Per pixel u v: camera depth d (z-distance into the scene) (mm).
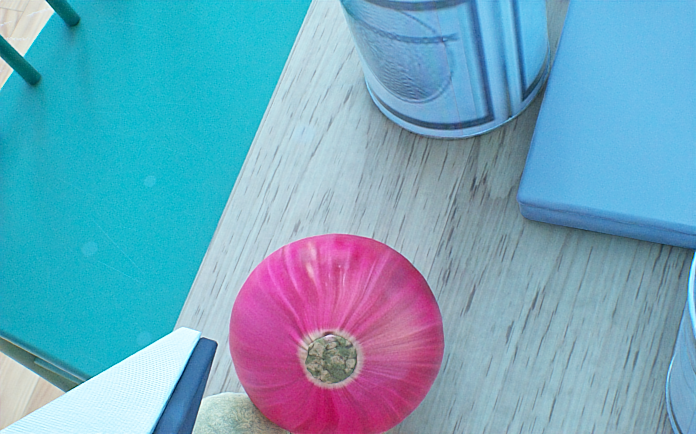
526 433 412
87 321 803
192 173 840
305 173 478
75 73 903
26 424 86
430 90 436
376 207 464
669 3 453
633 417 407
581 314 427
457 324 435
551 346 424
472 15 393
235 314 380
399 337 363
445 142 471
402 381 366
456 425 418
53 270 827
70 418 89
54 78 905
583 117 438
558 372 419
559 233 443
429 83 431
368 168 473
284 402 368
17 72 893
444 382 426
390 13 393
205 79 875
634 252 434
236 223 474
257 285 376
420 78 429
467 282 442
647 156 425
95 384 95
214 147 846
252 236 470
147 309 798
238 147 842
